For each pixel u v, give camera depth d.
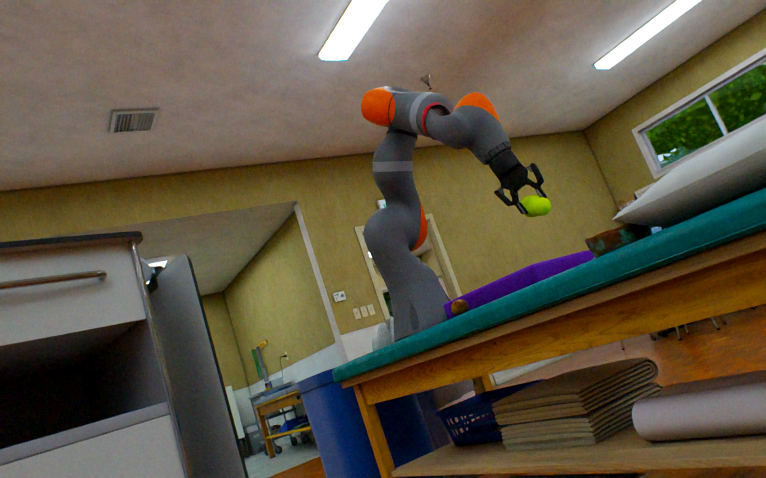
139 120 4.720
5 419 1.084
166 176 5.828
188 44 4.031
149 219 5.599
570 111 8.087
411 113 1.810
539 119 7.980
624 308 1.208
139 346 0.955
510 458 1.691
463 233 7.309
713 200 1.013
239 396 9.685
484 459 1.801
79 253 0.899
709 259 1.002
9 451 0.752
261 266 8.468
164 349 1.132
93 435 0.817
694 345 4.360
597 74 7.087
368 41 4.735
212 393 1.002
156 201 5.692
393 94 1.871
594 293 1.211
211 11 3.790
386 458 2.165
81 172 5.245
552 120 8.205
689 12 6.240
